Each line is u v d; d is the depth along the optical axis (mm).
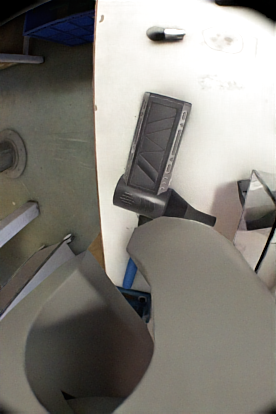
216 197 283
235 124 230
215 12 155
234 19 153
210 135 246
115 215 342
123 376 65
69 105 1085
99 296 74
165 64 215
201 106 232
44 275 1221
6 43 673
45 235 1639
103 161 303
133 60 221
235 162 253
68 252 1465
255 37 159
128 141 279
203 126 243
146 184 261
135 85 239
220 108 226
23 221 1362
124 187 268
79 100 1058
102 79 244
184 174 281
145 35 199
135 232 80
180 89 228
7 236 1217
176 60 209
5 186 1525
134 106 254
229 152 249
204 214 273
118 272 402
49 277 78
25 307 55
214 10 154
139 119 233
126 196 271
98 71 239
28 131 1232
